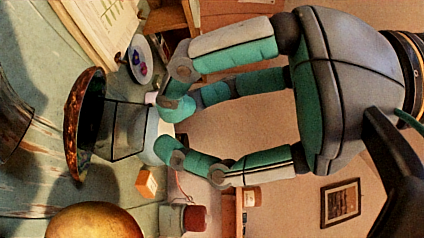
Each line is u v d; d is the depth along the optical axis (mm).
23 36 93
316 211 570
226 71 865
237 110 799
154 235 405
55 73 158
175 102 104
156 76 516
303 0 384
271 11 496
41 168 129
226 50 64
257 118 771
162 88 96
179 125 812
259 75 119
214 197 672
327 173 64
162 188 523
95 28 191
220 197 668
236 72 872
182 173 728
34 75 123
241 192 544
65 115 143
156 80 504
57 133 164
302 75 54
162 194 516
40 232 97
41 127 137
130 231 145
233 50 63
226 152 735
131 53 362
